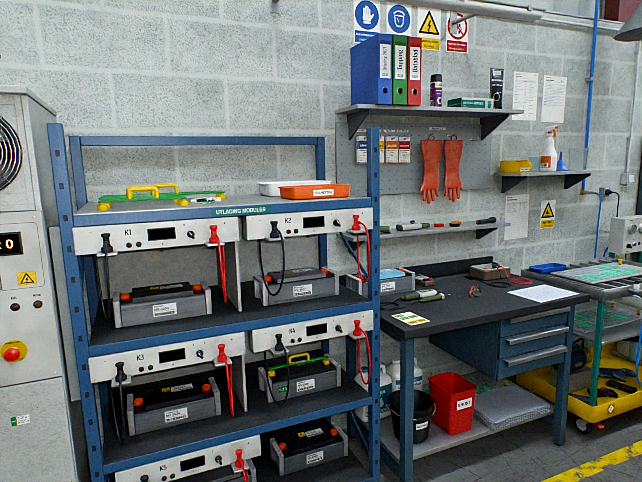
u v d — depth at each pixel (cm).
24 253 134.5
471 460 237.1
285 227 168.4
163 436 170.7
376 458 202.8
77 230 140.7
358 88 229.3
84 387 148.9
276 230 160.4
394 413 221.3
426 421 218.5
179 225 152.9
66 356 148.5
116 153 197.8
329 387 204.1
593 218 329.6
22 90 128.1
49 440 145.0
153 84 199.6
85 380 148.7
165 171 207.0
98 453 153.8
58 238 142.5
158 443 166.4
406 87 217.8
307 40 224.5
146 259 205.4
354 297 194.3
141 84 197.7
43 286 137.8
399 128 251.2
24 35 178.4
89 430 151.5
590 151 317.9
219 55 208.9
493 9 211.7
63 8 182.2
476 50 266.1
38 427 143.1
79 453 161.3
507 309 210.1
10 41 176.9
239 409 188.5
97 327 164.8
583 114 309.6
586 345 348.2
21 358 138.2
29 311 137.3
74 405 160.6
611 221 305.4
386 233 241.4
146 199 156.5
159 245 151.3
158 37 197.6
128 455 159.9
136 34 194.0
